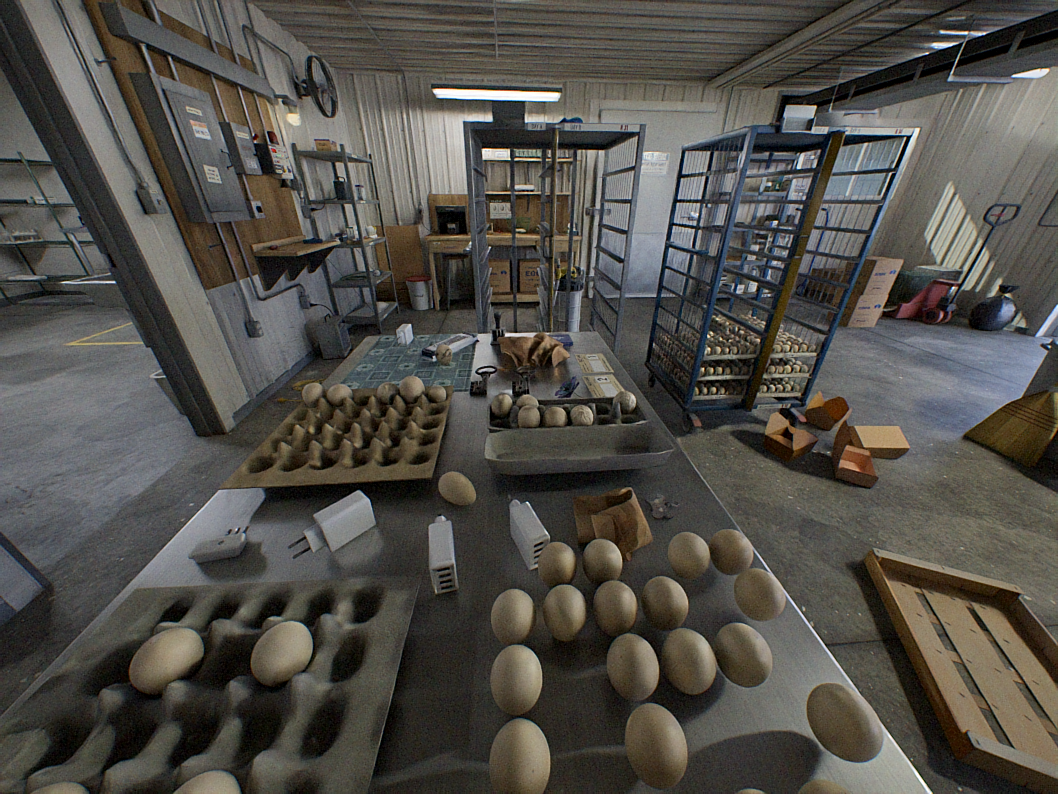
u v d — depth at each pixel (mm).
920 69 2907
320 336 2979
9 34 1307
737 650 304
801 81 3970
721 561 399
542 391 825
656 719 260
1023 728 967
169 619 373
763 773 280
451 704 315
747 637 308
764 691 326
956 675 1072
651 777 247
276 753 264
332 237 3606
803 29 2794
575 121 1562
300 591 380
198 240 1972
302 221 3069
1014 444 1961
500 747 249
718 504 523
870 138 1680
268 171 2444
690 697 321
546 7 2547
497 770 242
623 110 4143
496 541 464
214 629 331
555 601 337
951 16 2610
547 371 920
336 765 265
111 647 333
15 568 1221
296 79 2946
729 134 1594
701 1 2458
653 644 359
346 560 439
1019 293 3859
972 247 4225
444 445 643
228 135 2132
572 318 3130
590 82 4026
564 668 340
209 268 2038
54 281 4396
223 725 285
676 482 563
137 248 1652
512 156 2008
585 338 1138
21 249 4592
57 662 343
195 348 1944
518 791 235
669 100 4164
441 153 4210
